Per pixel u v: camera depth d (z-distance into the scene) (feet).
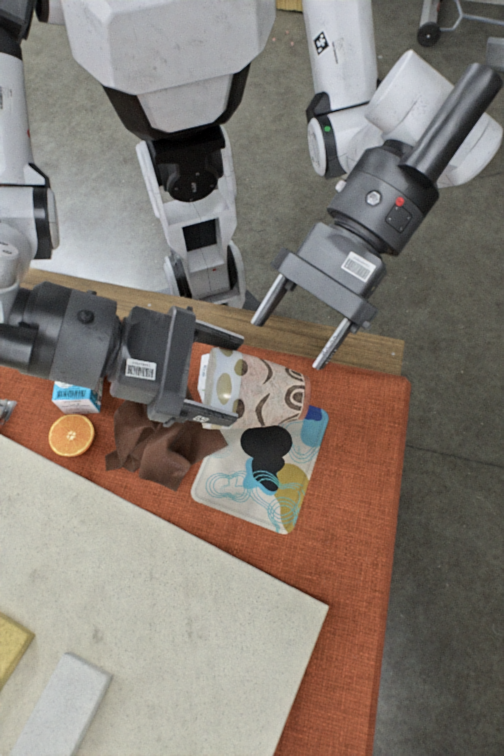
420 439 5.622
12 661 2.051
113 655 2.118
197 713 2.019
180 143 2.750
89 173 7.637
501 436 5.618
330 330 3.090
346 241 1.547
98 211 7.281
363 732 2.078
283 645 2.121
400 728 4.428
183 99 2.315
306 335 3.077
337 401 2.751
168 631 2.154
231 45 2.089
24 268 1.835
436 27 8.552
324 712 2.112
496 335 6.206
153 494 2.542
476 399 5.826
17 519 2.381
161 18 1.881
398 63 1.490
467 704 4.497
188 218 3.328
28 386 2.833
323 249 1.582
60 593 2.231
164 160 2.785
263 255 6.851
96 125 8.130
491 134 1.467
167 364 1.497
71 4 1.824
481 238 6.903
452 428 5.673
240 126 8.045
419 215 1.514
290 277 1.610
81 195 7.433
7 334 1.249
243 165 7.644
